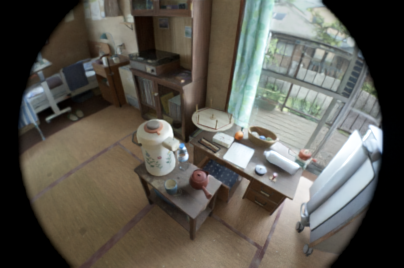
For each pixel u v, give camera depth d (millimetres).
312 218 916
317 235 931
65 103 2436
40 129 1913
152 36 1695
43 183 1317
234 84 1509
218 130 1342
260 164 1184
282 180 1081
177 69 1663
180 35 1509
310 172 1569
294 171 1066
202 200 840
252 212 1253
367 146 599
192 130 1810
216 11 1219
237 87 1500
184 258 994
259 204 1245
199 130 1779
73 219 1117
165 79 1444
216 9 1210
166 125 834
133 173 1490
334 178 806
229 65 1419
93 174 1451
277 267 951
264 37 1167
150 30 1639
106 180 1413
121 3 1770
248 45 1219
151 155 825
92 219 1138
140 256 983
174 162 991
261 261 985
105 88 2239
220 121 1443
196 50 1284
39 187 1278
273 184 1055
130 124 2058
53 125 1987
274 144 1358
